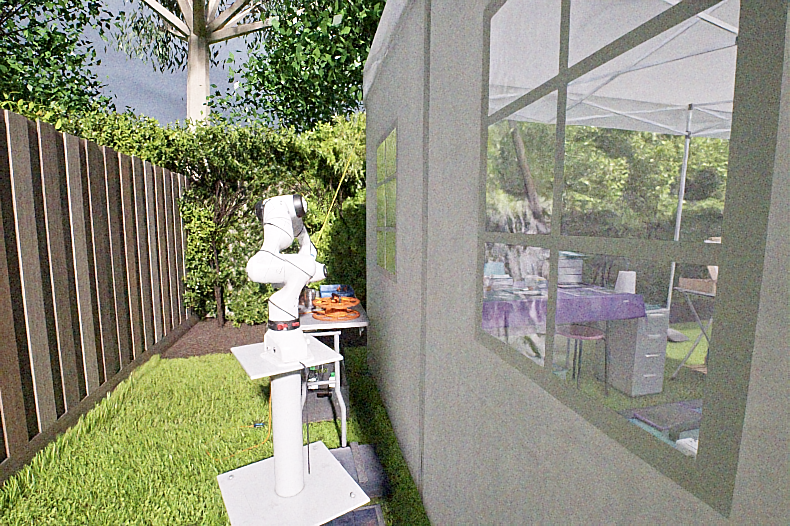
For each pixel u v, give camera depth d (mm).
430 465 1323
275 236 1397
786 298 314
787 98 309
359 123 4269
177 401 2431
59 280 1975
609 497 512
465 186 984
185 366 3022
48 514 1454
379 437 2068
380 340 2283
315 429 2128
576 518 578
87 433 2038
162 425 2118
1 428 1578
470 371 976
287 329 1370
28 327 1743
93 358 2273
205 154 3902
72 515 1445
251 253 4620
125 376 2661
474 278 942
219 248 4421
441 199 1165
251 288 4257
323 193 4669
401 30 1628
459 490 1063
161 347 3320
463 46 976
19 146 1702
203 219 3908
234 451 1922
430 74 1246
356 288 4368
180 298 3839
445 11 1096
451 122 1071
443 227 1152
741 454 350
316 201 4424
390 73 1866
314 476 1580
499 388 826
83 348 2177
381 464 1832
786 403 315
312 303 1880
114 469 1727
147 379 2735
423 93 1335
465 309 1000
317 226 4681
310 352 1419
